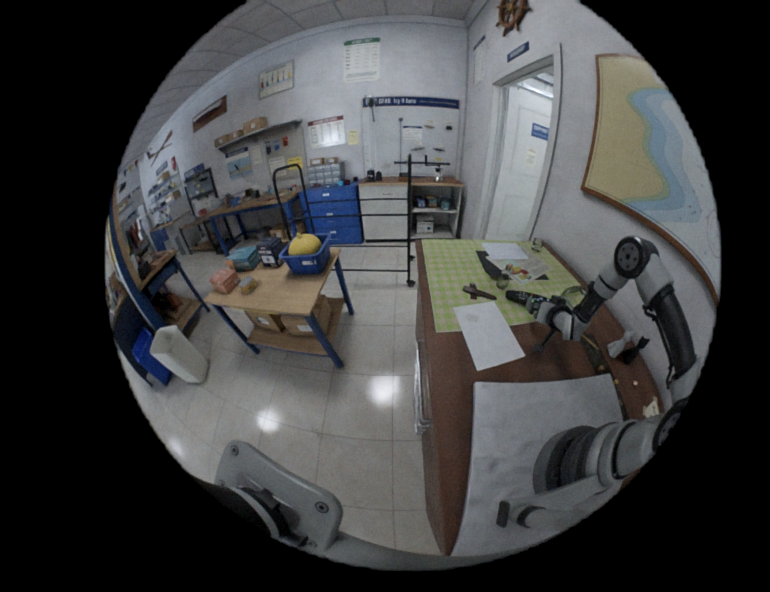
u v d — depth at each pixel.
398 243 2.688
